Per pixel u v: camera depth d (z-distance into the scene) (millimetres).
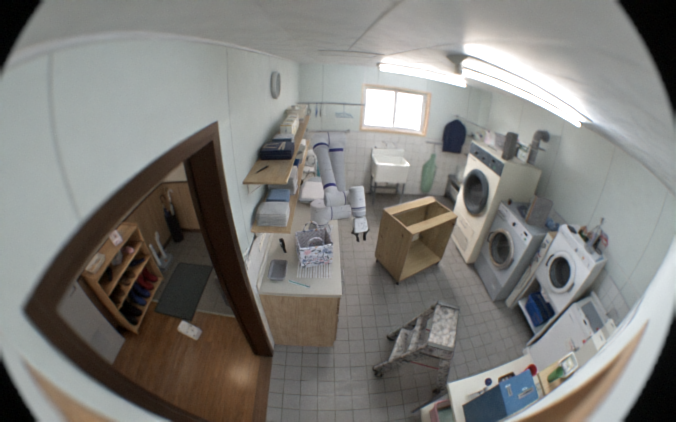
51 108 140
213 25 457
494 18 251
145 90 415
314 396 1648
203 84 721
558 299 1479
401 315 2412
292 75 2858
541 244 1914
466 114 3787
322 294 1631
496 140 2686
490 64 728
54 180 185
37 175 140
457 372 1745
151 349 1733
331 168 1820
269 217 1499
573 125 1554
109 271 1709
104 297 1472
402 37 703
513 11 183
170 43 449
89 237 284
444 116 3846
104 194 334
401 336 1897
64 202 216
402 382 1744
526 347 1712
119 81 309
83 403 117
